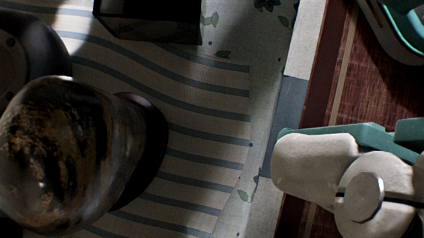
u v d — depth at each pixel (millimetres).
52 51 368
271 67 397
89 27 399
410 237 60
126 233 392
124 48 398
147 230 392
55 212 202
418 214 58
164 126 382
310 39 1286
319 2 1290
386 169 62
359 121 1271
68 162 187
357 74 1277
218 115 394
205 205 391
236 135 393
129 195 346
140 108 338
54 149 181
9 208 206
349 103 1274
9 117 180
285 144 87
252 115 395
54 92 191
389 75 1276
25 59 352
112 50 398
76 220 220
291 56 1285
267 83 396
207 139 394
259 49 397
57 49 373
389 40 1173
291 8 399
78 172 195
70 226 222
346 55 1278
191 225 389
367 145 71
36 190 188
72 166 190
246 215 394
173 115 395
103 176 216
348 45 1279
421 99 1271
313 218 1261
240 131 393
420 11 1017
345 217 66
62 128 181
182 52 397
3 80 353
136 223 392
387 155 63
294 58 1284
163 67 397
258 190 1271
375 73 1276
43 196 191
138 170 338
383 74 1276
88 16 399
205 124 394
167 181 393
